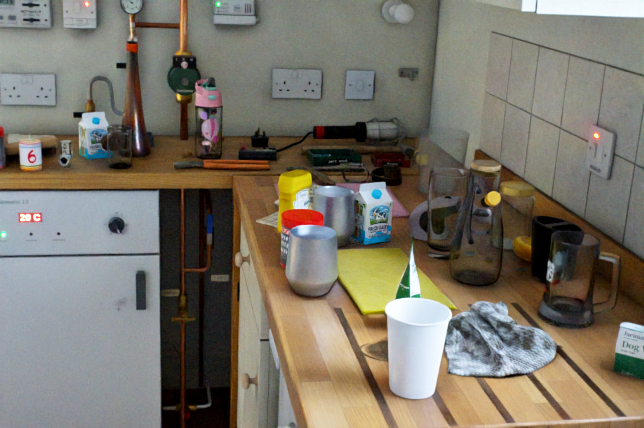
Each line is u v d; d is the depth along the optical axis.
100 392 2.305
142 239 2.201
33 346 2.235
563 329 1.362
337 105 2.619
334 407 1.100
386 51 2.596
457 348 1.271
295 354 1.236
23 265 2.167
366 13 2.552
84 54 2.447
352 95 2.609
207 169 2.203
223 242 2.873
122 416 2.337
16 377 2.251
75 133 2.507
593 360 1.262
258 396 1.799
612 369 1.237
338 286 1.490
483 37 2.230
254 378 1.817
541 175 1.875
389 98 2.641
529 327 1.263
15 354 2.232
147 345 2.289
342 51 2.573
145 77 2.495
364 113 2.641
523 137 1.968
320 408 1.096
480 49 2.251
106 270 2.209
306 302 1.417
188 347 2.957
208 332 2.959
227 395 2.959
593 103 1.645
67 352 2.256
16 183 2.090
